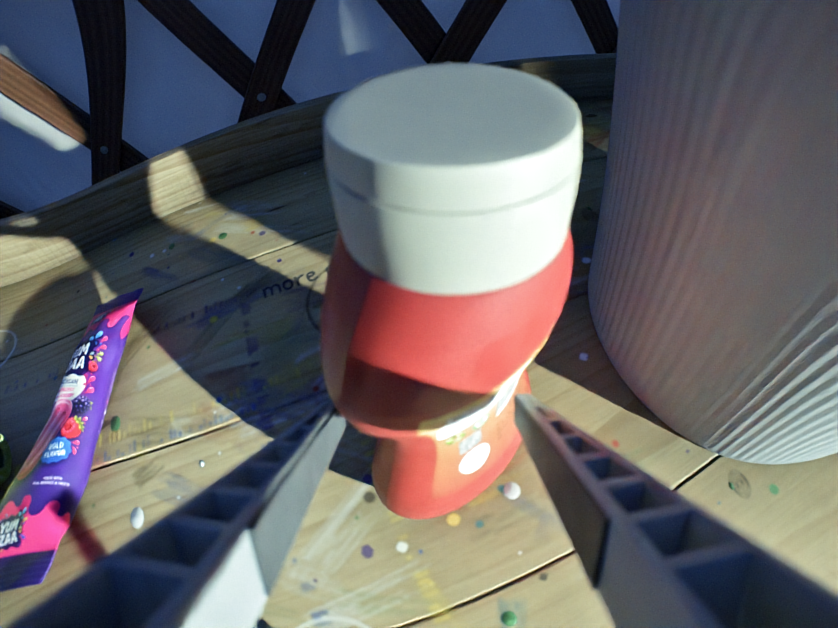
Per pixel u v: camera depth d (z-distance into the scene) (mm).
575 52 651
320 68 635
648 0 121
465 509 205
